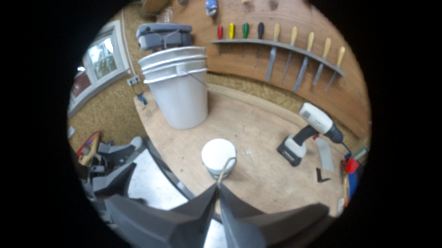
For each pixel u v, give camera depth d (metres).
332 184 0.127
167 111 0.322
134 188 0.196
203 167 0.280
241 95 0.593
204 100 0.391
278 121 0.464
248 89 0.546
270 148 0.333
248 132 0.402
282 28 0.177
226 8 0.211
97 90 0.328
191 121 0.393
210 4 0.185
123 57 0.453
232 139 0.372
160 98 0.272
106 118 0.551
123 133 0.853
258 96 0.532
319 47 0.121
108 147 0.068
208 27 0.352
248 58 0.389
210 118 0.474
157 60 0.167
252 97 0.548
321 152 0.270
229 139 0.372
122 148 0.080
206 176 0.256
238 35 0.319
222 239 0.115
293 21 0.118
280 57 0.285
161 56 0.163
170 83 0.233
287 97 0.406
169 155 0.304
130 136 0.980
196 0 0.193
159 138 0.363
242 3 0.157
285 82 0.347
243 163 0.291
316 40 0.110
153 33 0.227
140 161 0.295
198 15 0.297
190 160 0.297
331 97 0.196
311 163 0.247
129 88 0.736
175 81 0.235
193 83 0.279
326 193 0.116
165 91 0.249
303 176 0.216
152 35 0.231
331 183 0.134
